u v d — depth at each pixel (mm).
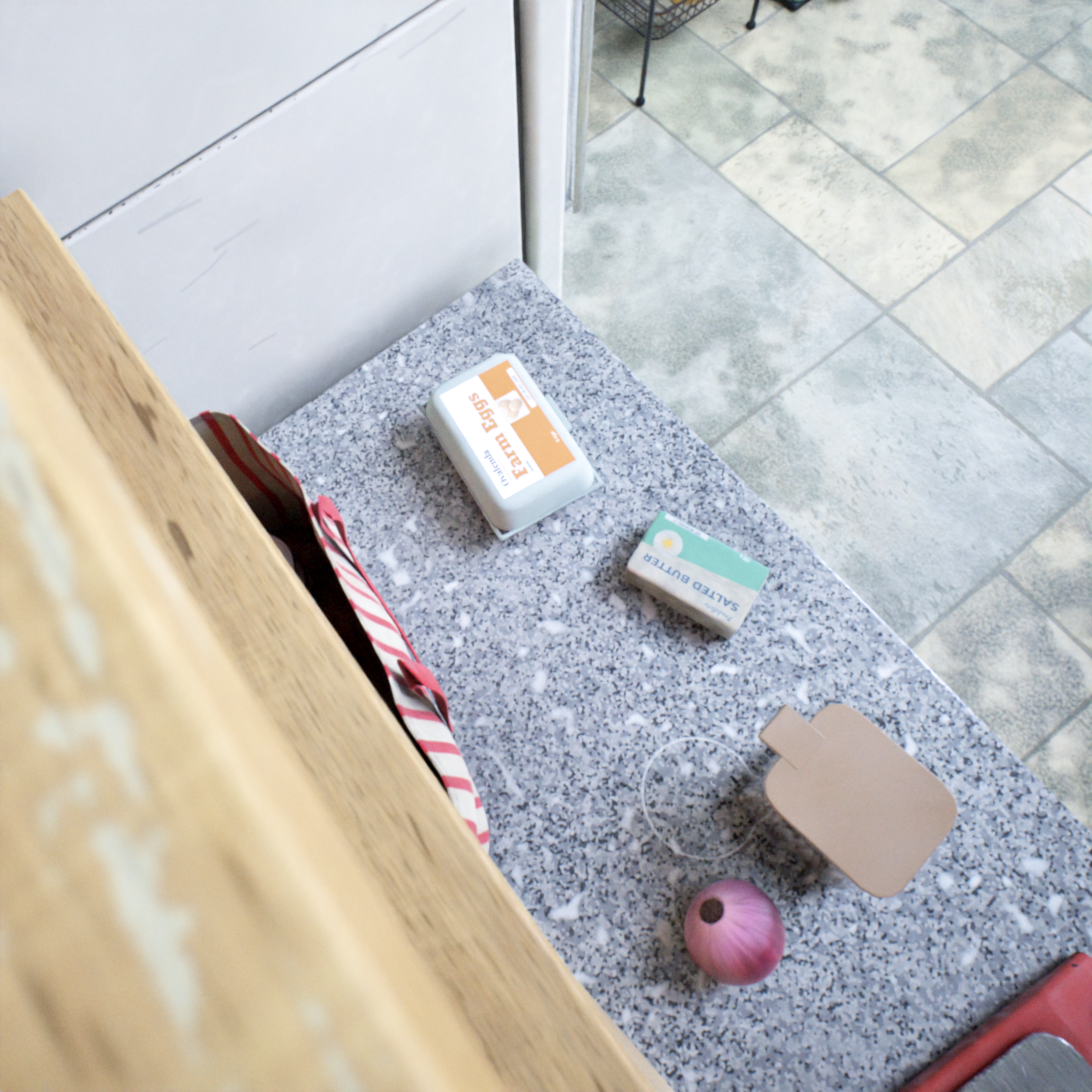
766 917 684
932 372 1854
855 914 731
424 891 389
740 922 681
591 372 950
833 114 2135
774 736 676
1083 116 2054
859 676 803
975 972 706
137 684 104
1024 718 1581
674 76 2235
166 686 104
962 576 1689
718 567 816
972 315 1893
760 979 680
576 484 846
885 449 1802
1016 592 1666
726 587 808
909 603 1681
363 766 412
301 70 685
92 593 109
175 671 105
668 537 831
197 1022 90
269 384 961
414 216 900
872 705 792
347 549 735
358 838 400
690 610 819
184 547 464
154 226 709
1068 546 1687
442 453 933
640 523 880
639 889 757
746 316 1953
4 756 103
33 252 552
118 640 107
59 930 95
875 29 2221
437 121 819
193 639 118
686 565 819
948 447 1789
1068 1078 647
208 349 857
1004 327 1875
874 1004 706
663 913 748
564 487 841
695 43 2268
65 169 625
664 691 817
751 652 821
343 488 931
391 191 851
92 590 110
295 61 676
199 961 92
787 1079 693
